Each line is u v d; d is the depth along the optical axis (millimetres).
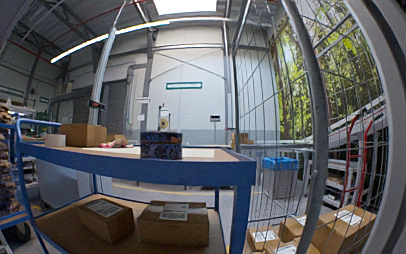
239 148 961
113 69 3837
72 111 4167
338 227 315
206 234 412
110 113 3978
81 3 2037
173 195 2225
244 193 201
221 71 4029
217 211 700
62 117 4182
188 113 3987
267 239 663
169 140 280
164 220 418
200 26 4160
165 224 409
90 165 207
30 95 2793
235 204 204
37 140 1028
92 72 4223
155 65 4116
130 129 3956
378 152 811
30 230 370
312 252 359
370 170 914
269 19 3453
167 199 2038
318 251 347
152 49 4153
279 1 2608
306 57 207
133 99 4074
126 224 438
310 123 2442
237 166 200
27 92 2597
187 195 2257
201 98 4000
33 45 2022
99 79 1003
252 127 3905
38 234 216
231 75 4012
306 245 175
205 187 2705
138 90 4085
